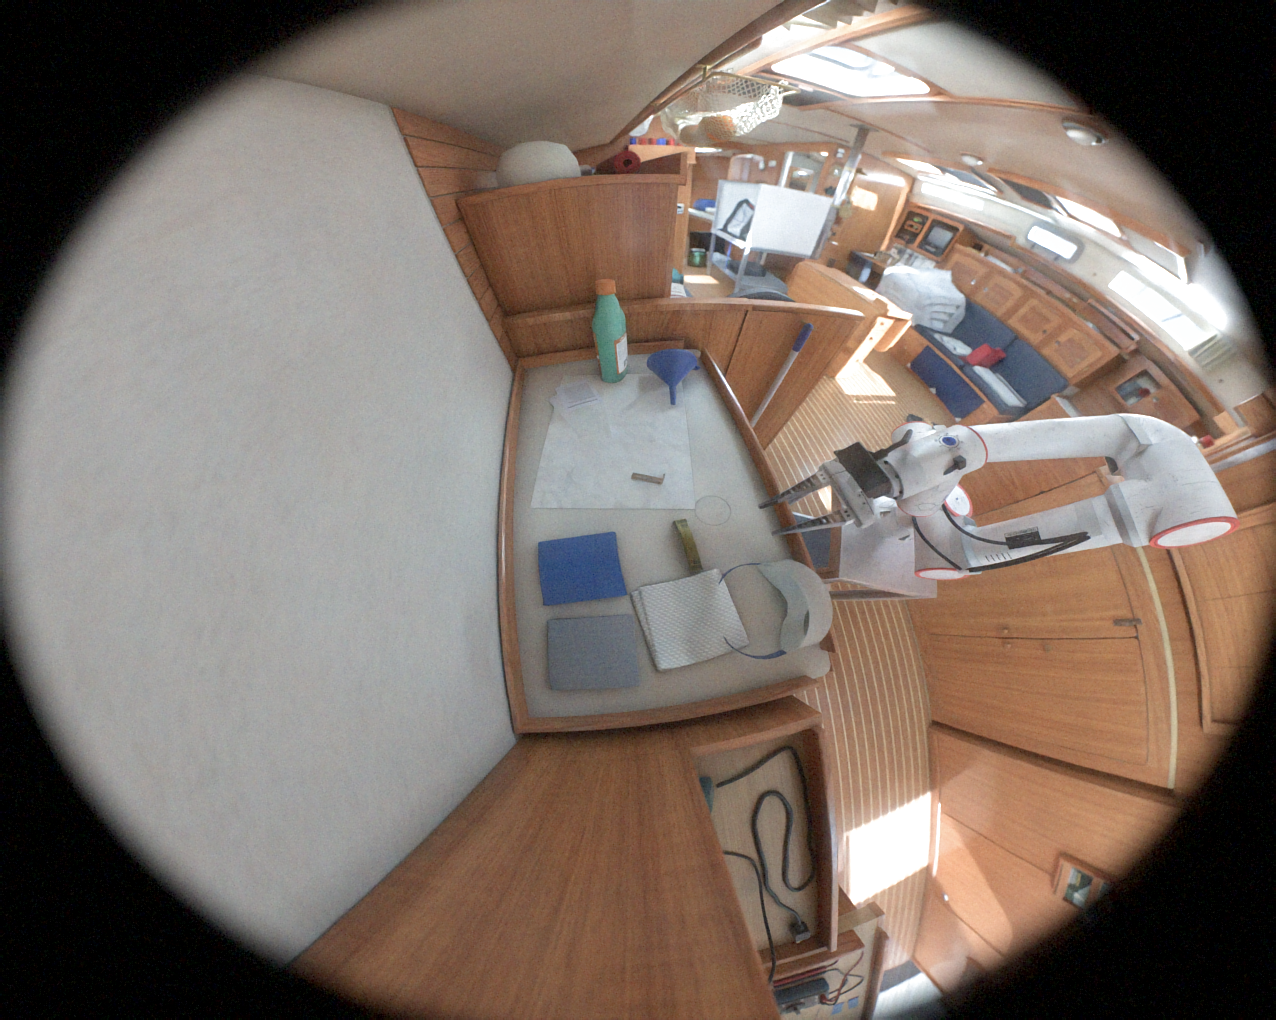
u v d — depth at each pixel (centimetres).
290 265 8.0
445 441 30.9
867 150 78.1
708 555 42.8
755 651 36.1
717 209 194.2
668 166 28.9
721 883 6.3
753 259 279.8
